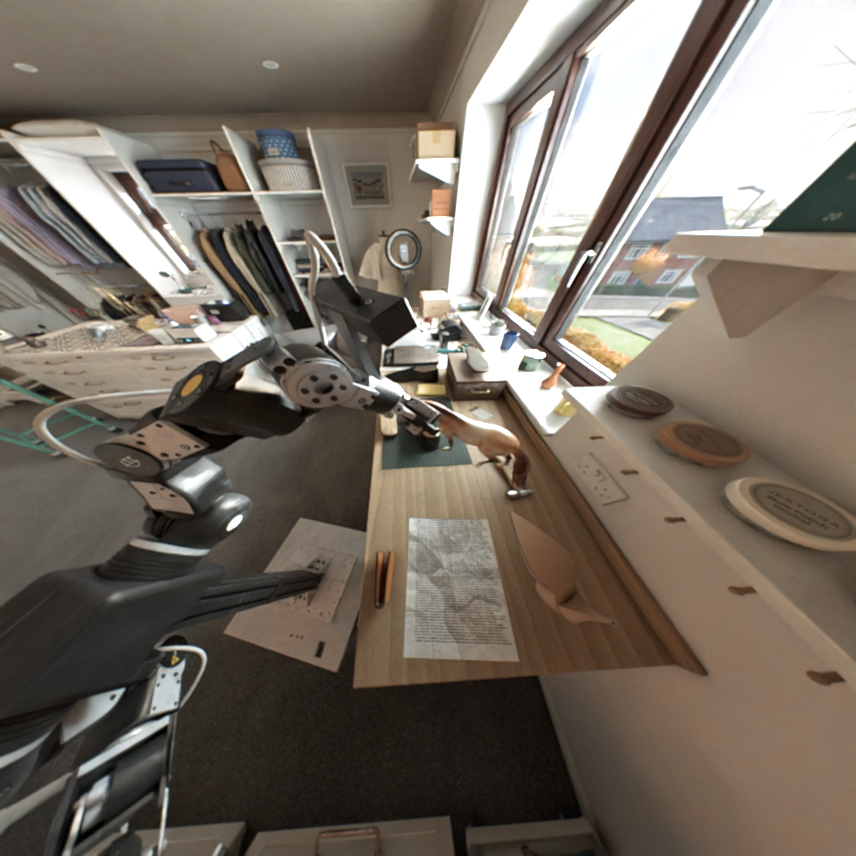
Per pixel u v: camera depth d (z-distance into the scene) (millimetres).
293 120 1885
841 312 222
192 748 780
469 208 1520
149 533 318
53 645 205
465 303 1689
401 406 250
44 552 1274
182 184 1860
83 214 1983
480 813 683
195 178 1857
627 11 583
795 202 176
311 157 2078
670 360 369
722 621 331
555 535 549
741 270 205
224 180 1868
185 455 212
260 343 152
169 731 302
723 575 326
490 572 493
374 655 402
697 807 384
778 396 264
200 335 1461
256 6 948
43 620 219
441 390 1014
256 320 1938
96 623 223
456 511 600
